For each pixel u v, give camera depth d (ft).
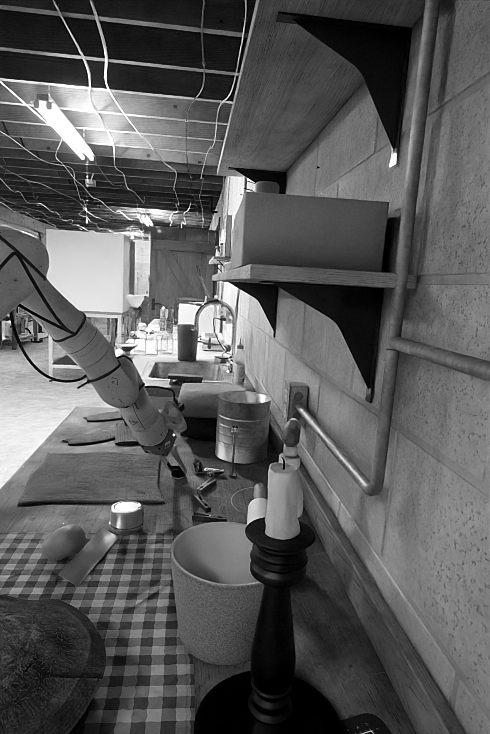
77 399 17.252
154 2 6.701
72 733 1.608
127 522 2.983
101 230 38.674
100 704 1.810
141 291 44.855
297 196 2.183
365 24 2.187
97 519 3.188
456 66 1.822
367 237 2.235
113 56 7.961
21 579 2.514
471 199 1.689
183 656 2.062
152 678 1.942
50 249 18.863
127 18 6.703
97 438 4.693
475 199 1.664
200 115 10.720
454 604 1.696
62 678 1.648
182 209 25.017
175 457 3.671
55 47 7.854
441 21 1.950
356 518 2.677
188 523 3.208
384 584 2.278
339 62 2.588
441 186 1.899
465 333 1.696
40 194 22.991
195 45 8.052
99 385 2.924
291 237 2.213
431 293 1.949
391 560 2.217
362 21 2.182
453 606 1.702
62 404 16.474
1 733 1.445
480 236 1.627
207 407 4.834
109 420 5.392
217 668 2.016
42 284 2.615
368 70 2.252
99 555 2.733
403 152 2.266
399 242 2.025
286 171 5.103
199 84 9.385
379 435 2.159
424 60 1.892
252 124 3.673
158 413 3.374
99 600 2.386
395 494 2.203
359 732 1.752
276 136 3.931
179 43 8.023
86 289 19.251
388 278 2.036
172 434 3.574
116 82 9.236
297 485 1.580
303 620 2.339
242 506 3.500
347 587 2.553
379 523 2.362
